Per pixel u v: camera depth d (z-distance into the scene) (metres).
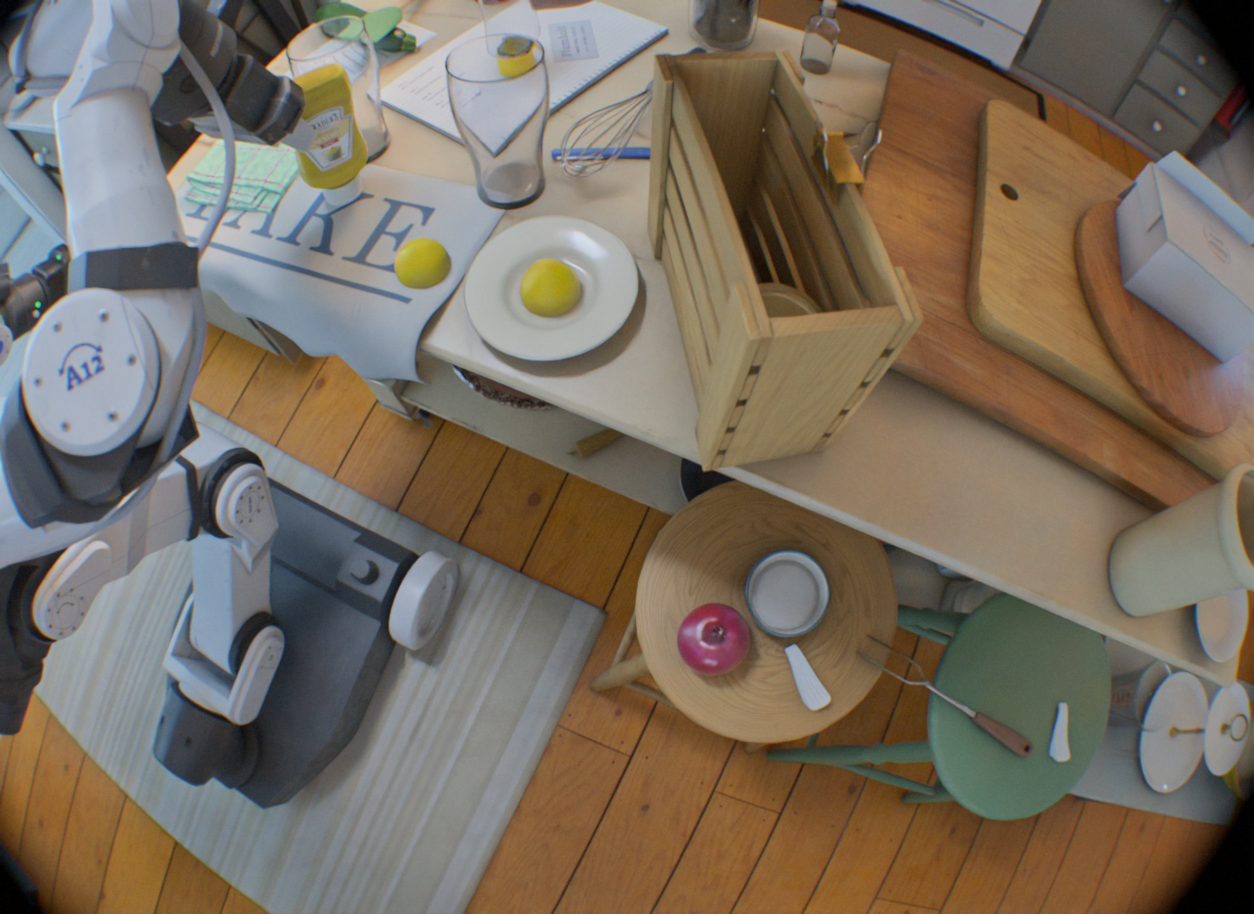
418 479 1.442
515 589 1.347
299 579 1.189
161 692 1.254
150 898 1.050
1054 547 0.457
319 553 1.185
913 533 0.468
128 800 1.149
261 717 1.089
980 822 1.123
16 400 0.211
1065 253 0.496
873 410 0.504
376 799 1.186
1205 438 0.432
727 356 0.356
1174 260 0.401
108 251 0.240
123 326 0.235
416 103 0.636
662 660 0.708
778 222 0.483
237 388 1.540
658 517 1.401
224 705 0.941
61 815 1.106
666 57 0.383
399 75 0.671
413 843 1.153
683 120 0.373
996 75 1.975
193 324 0.297
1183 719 0.718
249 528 0.870
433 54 0.670
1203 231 0.397
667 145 0.430
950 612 0.834
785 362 0.335
